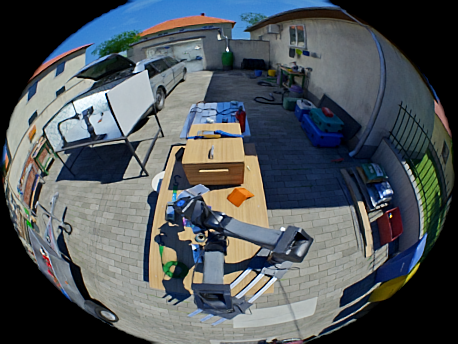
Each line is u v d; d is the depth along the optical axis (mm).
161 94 3317
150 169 2154
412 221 865
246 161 1186
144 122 3074
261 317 761
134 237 1465
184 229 842
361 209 1522
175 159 1220
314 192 1831
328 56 1981
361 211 1503
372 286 591
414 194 994
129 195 1855
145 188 1933
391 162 1628
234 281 611
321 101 2871
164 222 869
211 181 995
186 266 676
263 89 4169
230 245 776
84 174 2115
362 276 879
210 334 468
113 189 1915
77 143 1478
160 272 643
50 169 2251
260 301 957
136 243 1415
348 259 1152
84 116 1246
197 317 771
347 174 1942
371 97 1447
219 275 360
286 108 3192
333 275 1049
